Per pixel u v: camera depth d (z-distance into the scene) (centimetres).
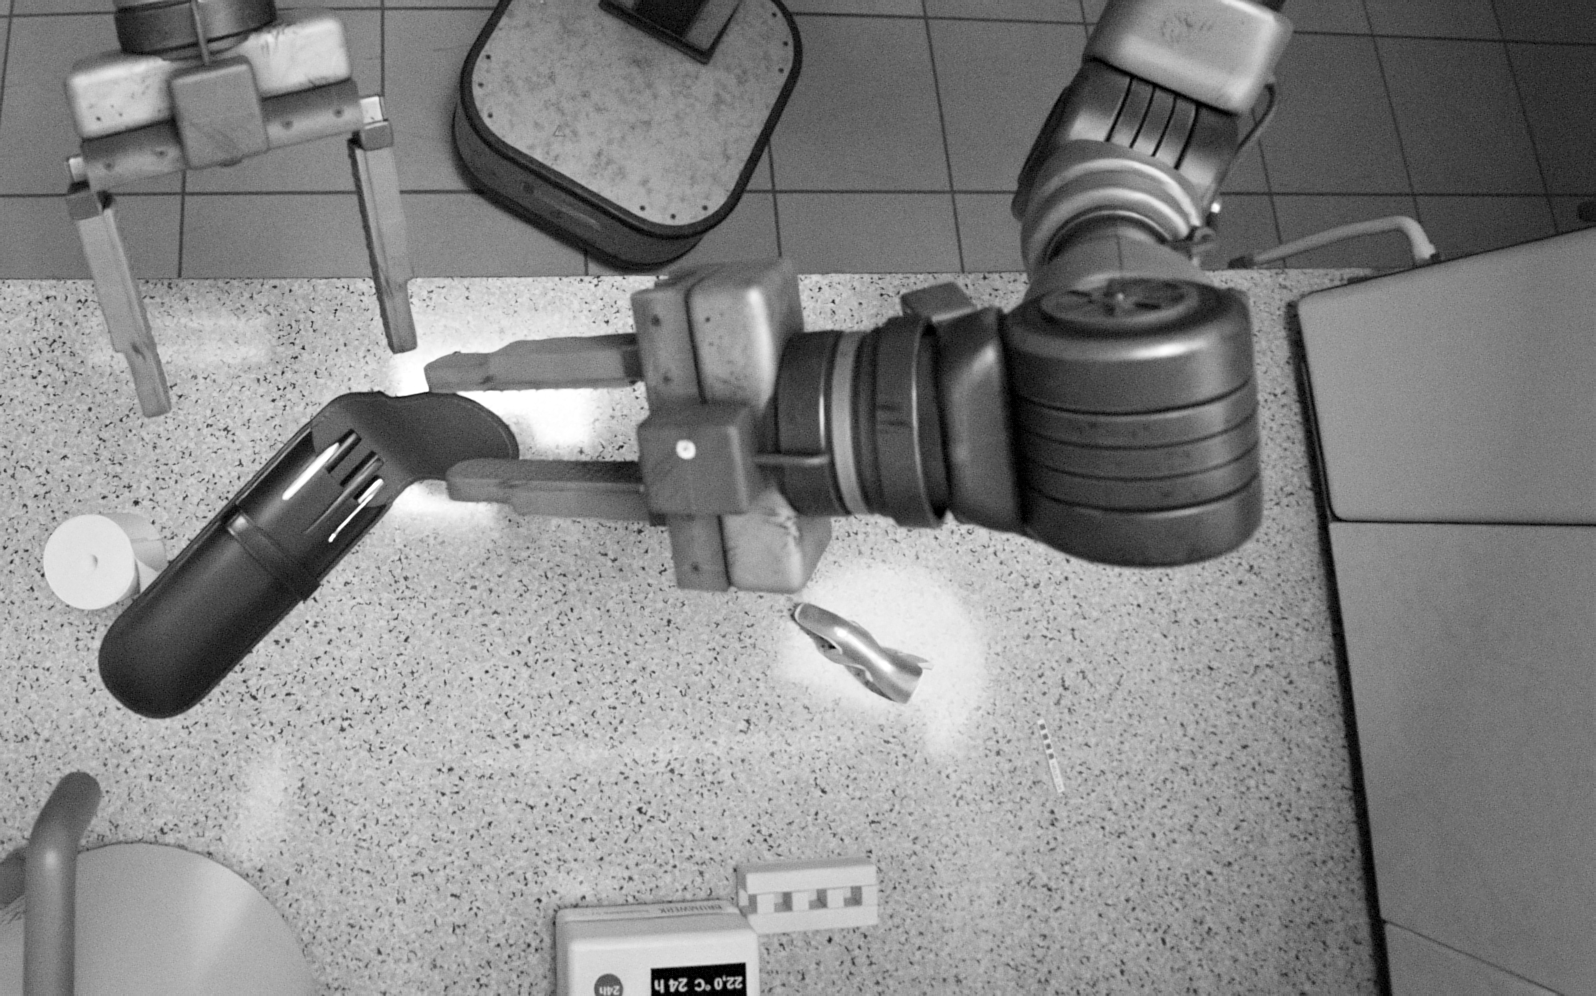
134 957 47.1
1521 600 53.7
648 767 65.5
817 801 65.0
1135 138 48.3
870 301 73.1
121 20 38.2
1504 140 174.4
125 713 65.8
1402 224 70.1
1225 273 74.0
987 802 64.9
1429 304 60.2
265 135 37.9
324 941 62.6
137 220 166.5
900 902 63.4
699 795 65.1
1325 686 66.7
